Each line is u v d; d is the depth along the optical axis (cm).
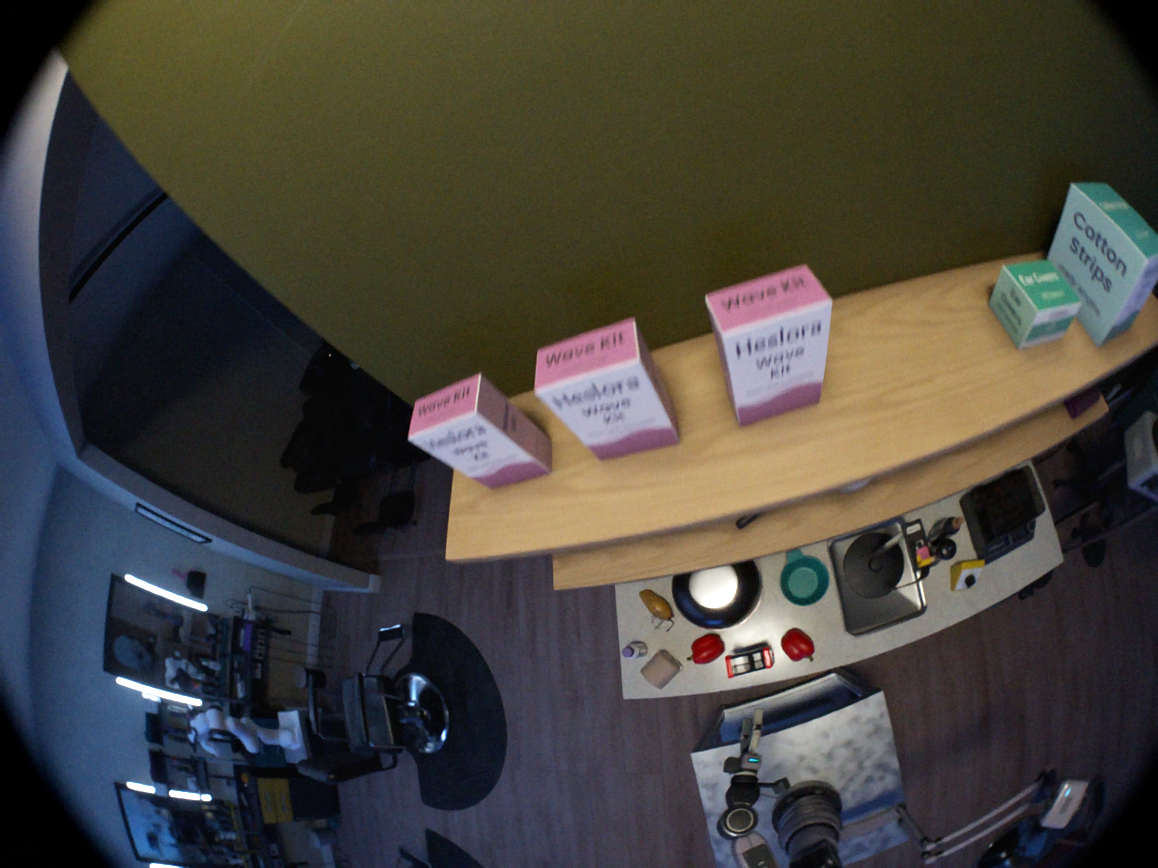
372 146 23.7
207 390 216.8
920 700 98.8
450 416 35.6
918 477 51.0
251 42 10.8
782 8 15.0
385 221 30.4
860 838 43.7
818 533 55.4
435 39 17.1
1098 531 71.1
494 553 43.7
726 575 80.3
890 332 36.1
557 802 136.2
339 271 34.1
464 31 17.1
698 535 64.2
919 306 35.6
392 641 227.4
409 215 30.5
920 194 27.4
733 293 28.9
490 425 36.3
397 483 305.6
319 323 39.7
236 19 8.0
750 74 20.7
